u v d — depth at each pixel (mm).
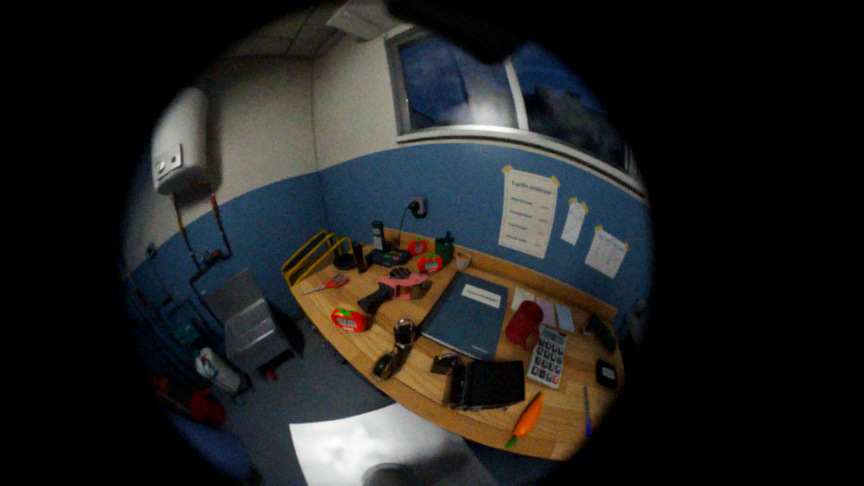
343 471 97
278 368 888
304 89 574
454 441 159
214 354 475
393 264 612
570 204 218
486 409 149
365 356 329
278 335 787
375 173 750
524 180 322
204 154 252
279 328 882
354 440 189
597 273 173
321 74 477
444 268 609
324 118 746
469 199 510
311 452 132
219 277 689
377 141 631
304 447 141
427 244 731
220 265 685
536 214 342
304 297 526
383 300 493
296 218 1111
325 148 905
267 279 1044
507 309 379
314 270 1207
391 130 551
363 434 208
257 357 661
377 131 596
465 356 293
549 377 138
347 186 948
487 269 565
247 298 908
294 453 280
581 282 246
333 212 1212
